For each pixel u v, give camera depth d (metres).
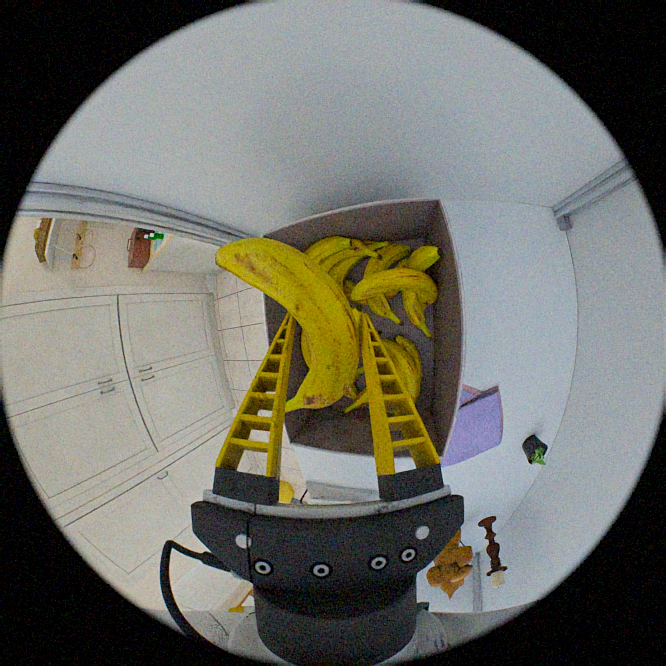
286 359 0.099
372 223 0.242
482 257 0.269
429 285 0.236
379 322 0.348
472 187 0.211
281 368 0.090
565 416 0.198
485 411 0.278
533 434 0.247
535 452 0.212
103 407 0.499
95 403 0.449
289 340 0.108
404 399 0.085
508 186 0.174
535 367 0.246
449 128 0.102
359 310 0.262
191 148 0.095
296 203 0.274
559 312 0.210
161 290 1.042
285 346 0.101
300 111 0.094
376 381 0.090
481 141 0.104
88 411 0.384
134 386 0.761
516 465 0.263
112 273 0.633
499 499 0.277
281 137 0.126
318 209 0.307
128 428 0.633
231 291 1.489
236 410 1.672
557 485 0.131
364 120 0.111
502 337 0.273
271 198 0.244
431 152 0.152
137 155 0.060
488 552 0.162
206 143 0.099
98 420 0.436
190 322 1.310
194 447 1.107
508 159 0.114
